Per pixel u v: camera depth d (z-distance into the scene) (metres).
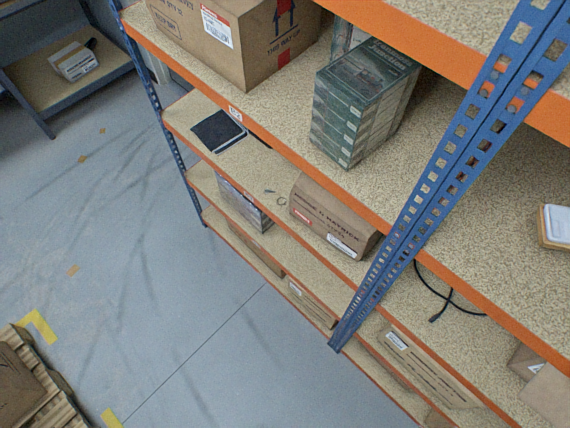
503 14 0.484
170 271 2.255
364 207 0.858
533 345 0.745
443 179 0.619
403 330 1.171
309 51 1.102
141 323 2.106
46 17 2.800
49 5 2.768
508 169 0.909
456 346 1.123
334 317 1.633
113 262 2.277
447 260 0.793
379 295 1.120
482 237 0.820
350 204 0.894
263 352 2.042
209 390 1.949
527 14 0.385
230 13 0.831
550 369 0.917
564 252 0.806
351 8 0.533
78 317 2.117
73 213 2.433
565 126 0.432
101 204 2.468
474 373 1.088
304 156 0.918
